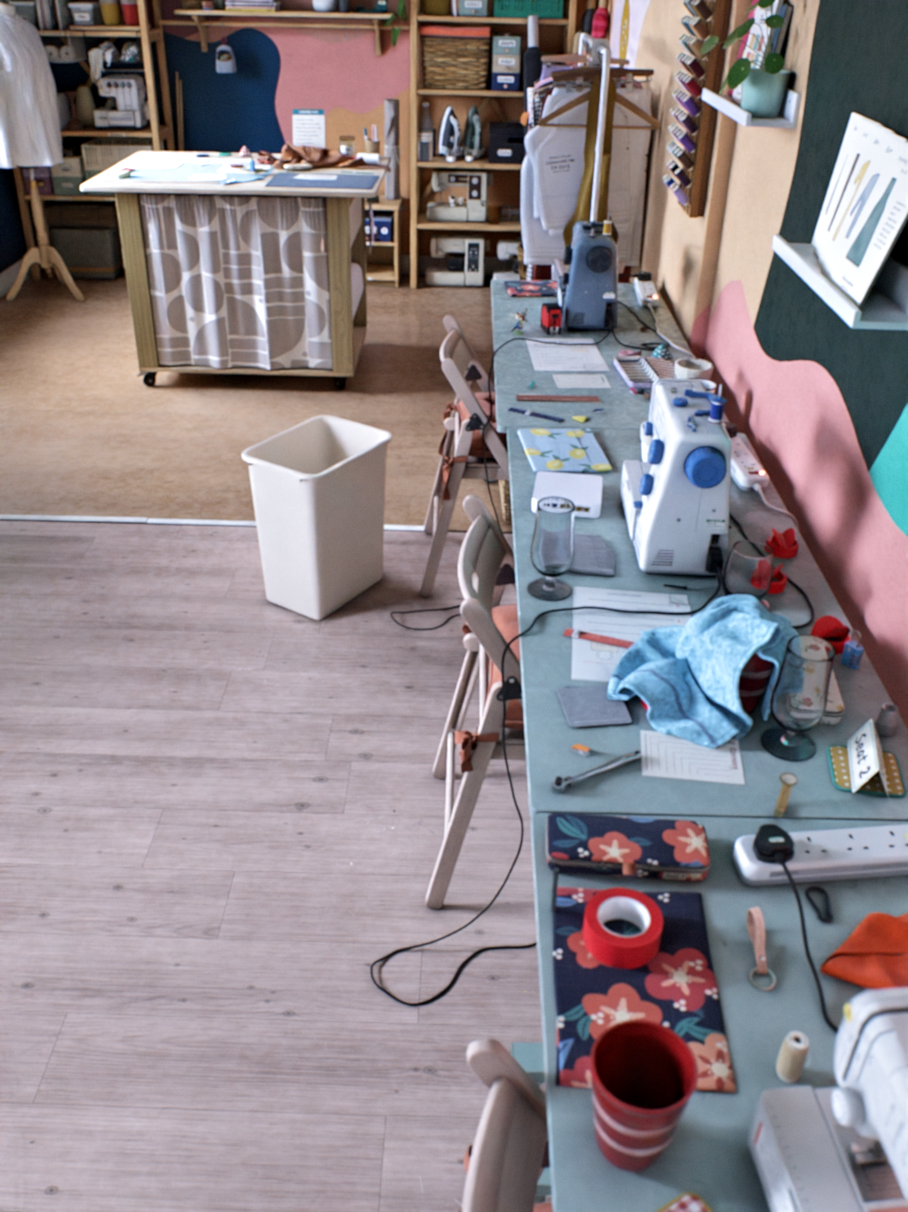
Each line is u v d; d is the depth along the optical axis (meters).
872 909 1.331
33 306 5.964
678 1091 1.023
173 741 2.732
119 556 3.547
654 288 3.677
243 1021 2.023
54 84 5.755
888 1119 0.830
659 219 3.884
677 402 1.996
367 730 2.790
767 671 1.614
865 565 1.945
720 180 3.048
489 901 2.297
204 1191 1.740
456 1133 1.840
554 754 1.576
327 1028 2.015
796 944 1.281
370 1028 2.017
